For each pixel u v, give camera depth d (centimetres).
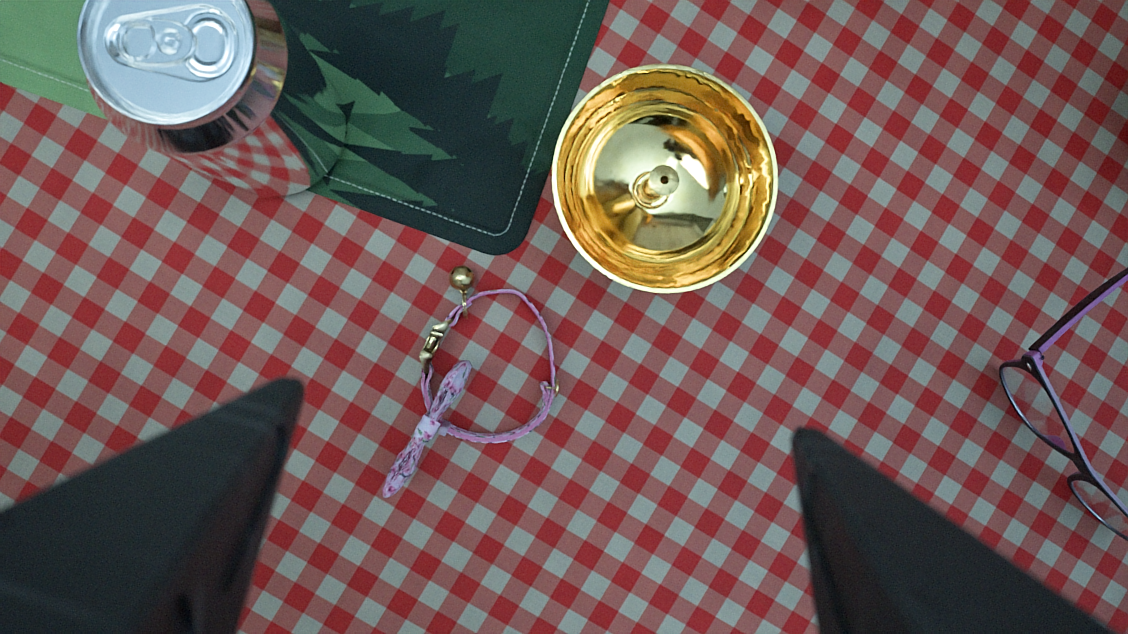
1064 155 40.2
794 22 39.0
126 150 36.6
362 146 37.4
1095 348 40.4
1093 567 40.6
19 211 36.3
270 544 37.4
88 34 24.6
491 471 38.1
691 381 38.8
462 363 35.4
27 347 36.4
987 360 40.0
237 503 9.5
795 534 39.3
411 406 37.8
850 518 10.2
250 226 37.1
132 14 24.7
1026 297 40.1
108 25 24.7
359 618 37.7
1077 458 36.8
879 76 39.3
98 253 36.6
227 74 25.0
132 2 24.7
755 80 38.9
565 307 38.3
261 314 37.2
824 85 39.1
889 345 39.6
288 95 27.1
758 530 39.2
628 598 38.7
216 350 37.1
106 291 36.7
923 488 39.8
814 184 39.2
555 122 38.0
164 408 36.9
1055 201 40.1
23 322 36.4
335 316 37.5
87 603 7.2
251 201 37.1
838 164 39.2
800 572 39.4
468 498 38.1
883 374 39.6
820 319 39.3
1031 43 39.9
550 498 38.4
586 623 38.6
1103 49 40.2
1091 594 40.6
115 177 36.6
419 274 37.7
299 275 37.3
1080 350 40.4
